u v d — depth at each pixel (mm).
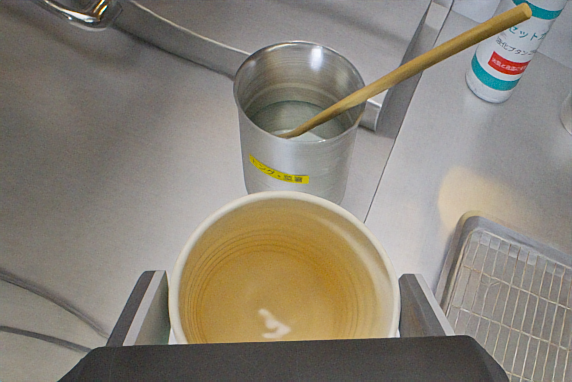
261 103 432
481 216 531
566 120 655
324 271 235
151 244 430
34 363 369
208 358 104
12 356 366
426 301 166
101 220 418
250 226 188
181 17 456
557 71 697
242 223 178
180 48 474
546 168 633
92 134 436
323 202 167
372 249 180
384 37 540
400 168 552
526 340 544
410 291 172
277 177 411
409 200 544
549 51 691
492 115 626
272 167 399
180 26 452
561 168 642
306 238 208
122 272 413
